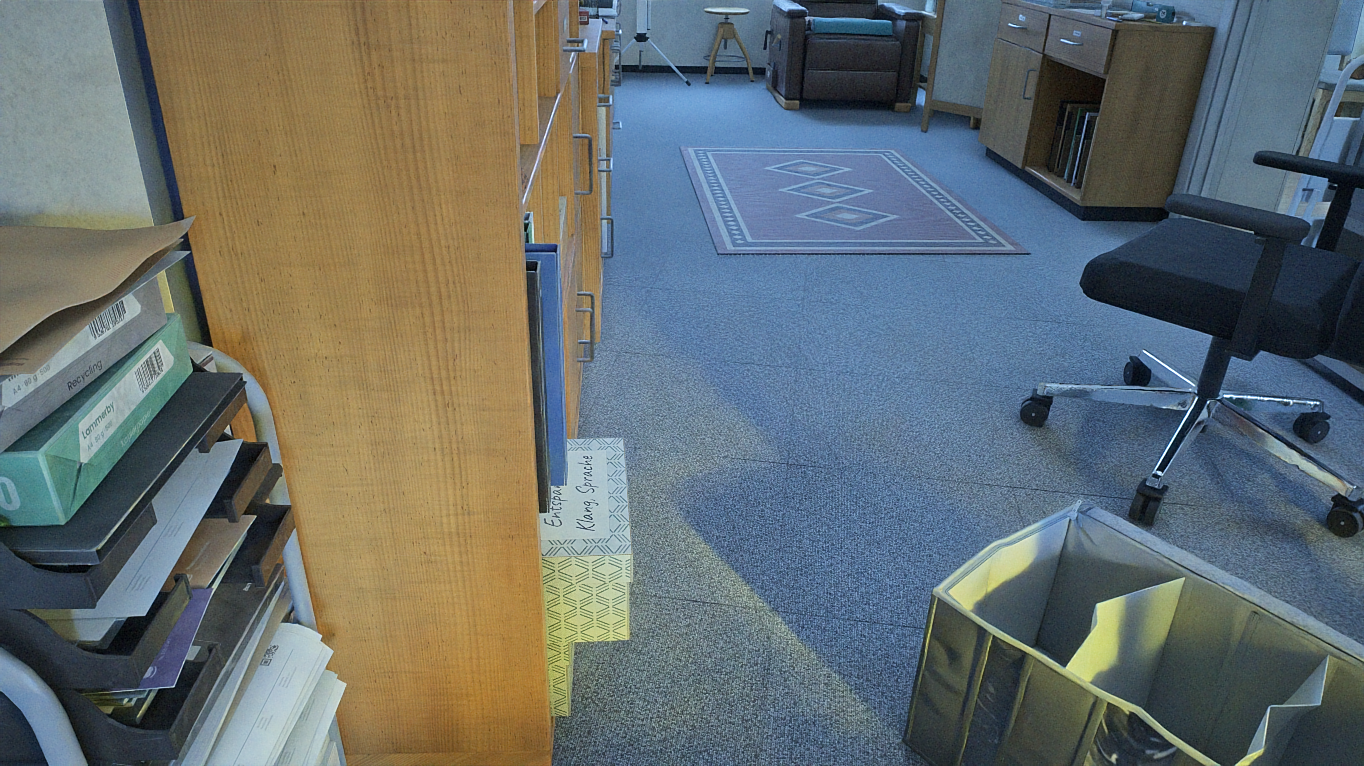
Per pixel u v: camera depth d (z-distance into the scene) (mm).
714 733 1393
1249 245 2037
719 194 4025
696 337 2686
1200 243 2037
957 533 1865
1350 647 1152
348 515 1058
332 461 1024
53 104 810
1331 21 3514
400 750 1240
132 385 618
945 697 1287
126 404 609
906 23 5651
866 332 2753
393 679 1180
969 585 1333
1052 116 4222
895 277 3180
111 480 580
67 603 522
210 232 895
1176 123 3670
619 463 1366
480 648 1164
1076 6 4088
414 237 911
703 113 5665
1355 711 1161
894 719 1426
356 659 1160
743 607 1649
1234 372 2579
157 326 661
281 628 975
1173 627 1343
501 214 905
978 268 3288
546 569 1172
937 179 4373
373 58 830
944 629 1252
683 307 2885
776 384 2433
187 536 644
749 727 1405
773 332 2733
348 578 1100
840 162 4614
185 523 658
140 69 840
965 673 1242
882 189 4180
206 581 694
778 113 5734
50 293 531
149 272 622
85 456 555
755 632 1593
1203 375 2070
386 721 1214
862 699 1461
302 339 953
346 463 1026
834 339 2701
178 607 608
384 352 966
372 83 840
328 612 1122
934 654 1282
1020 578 1430
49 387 543
